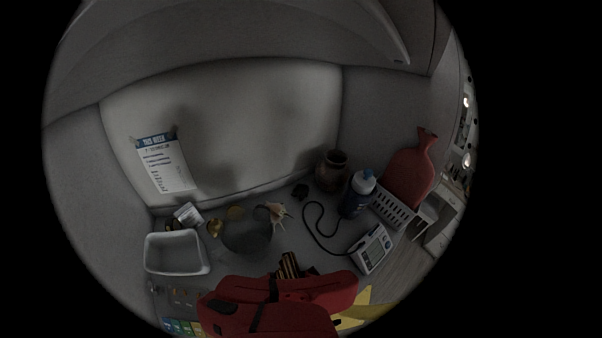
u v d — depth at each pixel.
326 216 0.345
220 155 0.368
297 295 0.056
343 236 0.256
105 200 0.124
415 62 0.081
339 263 0.178
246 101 0.341
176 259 0.204
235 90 0.319
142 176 0.286
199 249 0.208
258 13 0.077
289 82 0.366
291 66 0.349
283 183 0.505
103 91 0.115
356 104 0.419
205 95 0.296
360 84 0.376
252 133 0.382
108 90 0.132
